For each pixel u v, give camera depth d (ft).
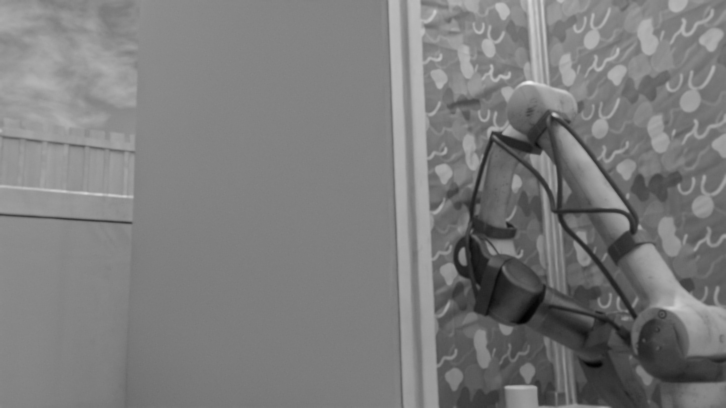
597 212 2.519
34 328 3.157
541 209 4.704
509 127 3.162
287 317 1.785
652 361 2.245
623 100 4.332
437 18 4.442
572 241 4.580
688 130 3.949
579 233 4.537
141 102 3.146
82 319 3.280
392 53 1.524
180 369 2.432
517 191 4.598
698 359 2.204
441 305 4.063
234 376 2.037
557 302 3.007
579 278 4.509
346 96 1.622
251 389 1.932
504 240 3.180
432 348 1.450
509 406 3.899
